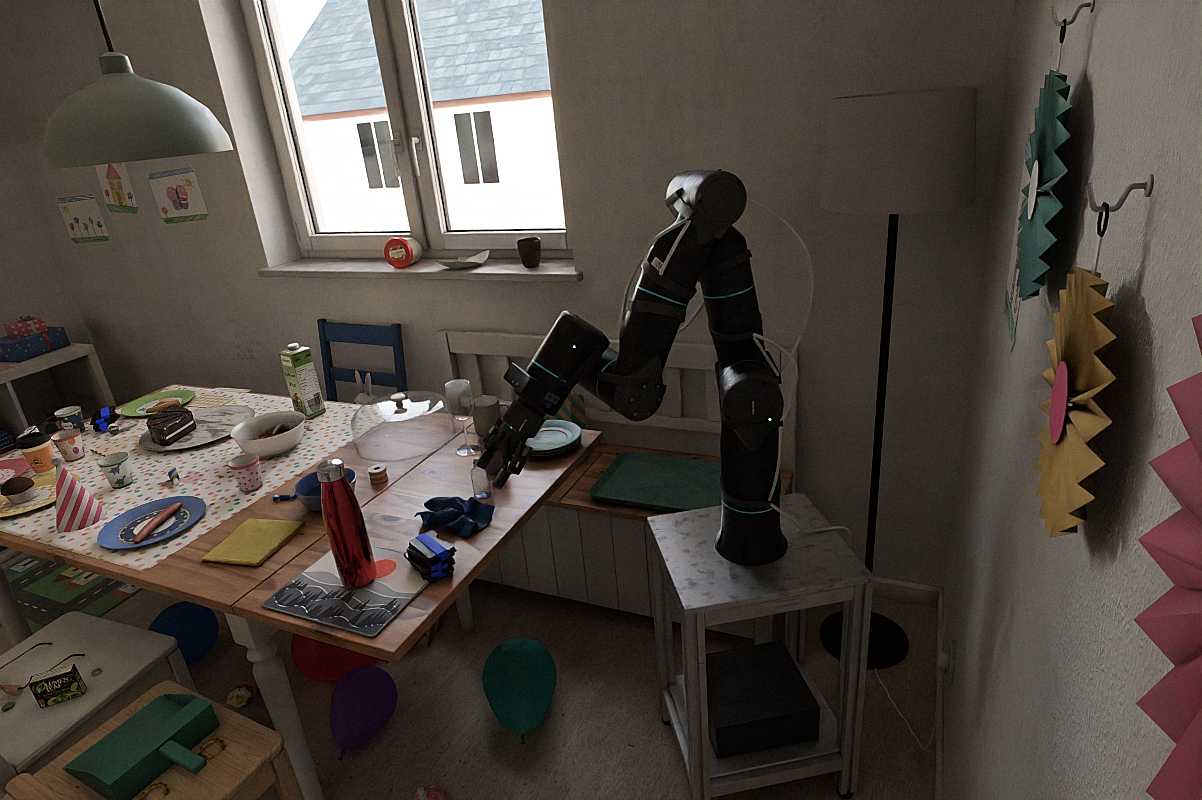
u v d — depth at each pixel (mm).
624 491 2215
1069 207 785
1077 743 555
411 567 1436
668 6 1919
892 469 2173
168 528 1666
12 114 3187
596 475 2332
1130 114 567
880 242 1936
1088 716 533
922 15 1700
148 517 1724
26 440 1968
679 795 1745
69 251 3407
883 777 1740
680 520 1695
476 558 1453
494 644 2299
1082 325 531
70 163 1462
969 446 1805
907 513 2209
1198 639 292
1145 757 409
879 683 2013
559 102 2145
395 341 2695
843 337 2077
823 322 2084
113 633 1792
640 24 1966
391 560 1464
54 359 3129
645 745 1889
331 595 1372
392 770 1883
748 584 1455
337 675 2134
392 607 1322
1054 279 838
